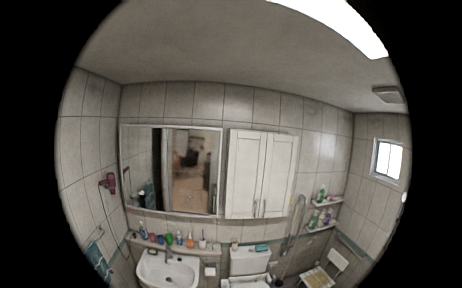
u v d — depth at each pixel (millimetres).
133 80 986
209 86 1173
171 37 479
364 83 578
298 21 331
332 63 537
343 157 1443
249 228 1386
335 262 1096
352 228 1216
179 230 1299
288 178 1161
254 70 858
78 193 522
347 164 1468
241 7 315
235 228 1366
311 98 1292
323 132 1361
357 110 1231
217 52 650
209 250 1236
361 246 948
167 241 1189
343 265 952
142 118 1129
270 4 281
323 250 1633
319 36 373
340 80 693
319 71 677
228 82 1162
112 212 960
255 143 1092
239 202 1136
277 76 905
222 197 1307
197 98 1173
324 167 1415
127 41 412
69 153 451
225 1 288
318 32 352
